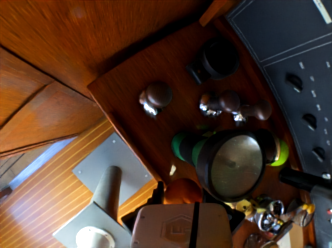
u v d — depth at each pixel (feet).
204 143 0.595
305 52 0.733
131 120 1.086
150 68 1.107
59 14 0.439
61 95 1.084
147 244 0.419
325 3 0.440
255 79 1.213
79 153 3.742
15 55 0.430
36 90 0.764
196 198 0.766
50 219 3.543
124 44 1.047
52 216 3.560
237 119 1.191
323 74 0.698
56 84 0.848
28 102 0.768
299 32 0.689
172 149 1.084
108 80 1.053
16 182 3.347
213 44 1.099
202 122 1.184
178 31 1.146
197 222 0.471
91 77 1.197
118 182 3.029
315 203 1.297
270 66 1.051
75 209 3.701
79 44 0.699
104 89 1.049
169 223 0.498
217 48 1.180
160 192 0.738
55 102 1.110
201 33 1.182
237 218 0.546
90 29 0.649
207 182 0.517
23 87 0.643
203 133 1.186
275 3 0.694
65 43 0.614
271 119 1.321
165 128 1.131
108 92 1.054
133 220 0.604
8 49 0.387
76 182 3.720
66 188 3.664
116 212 2.003
